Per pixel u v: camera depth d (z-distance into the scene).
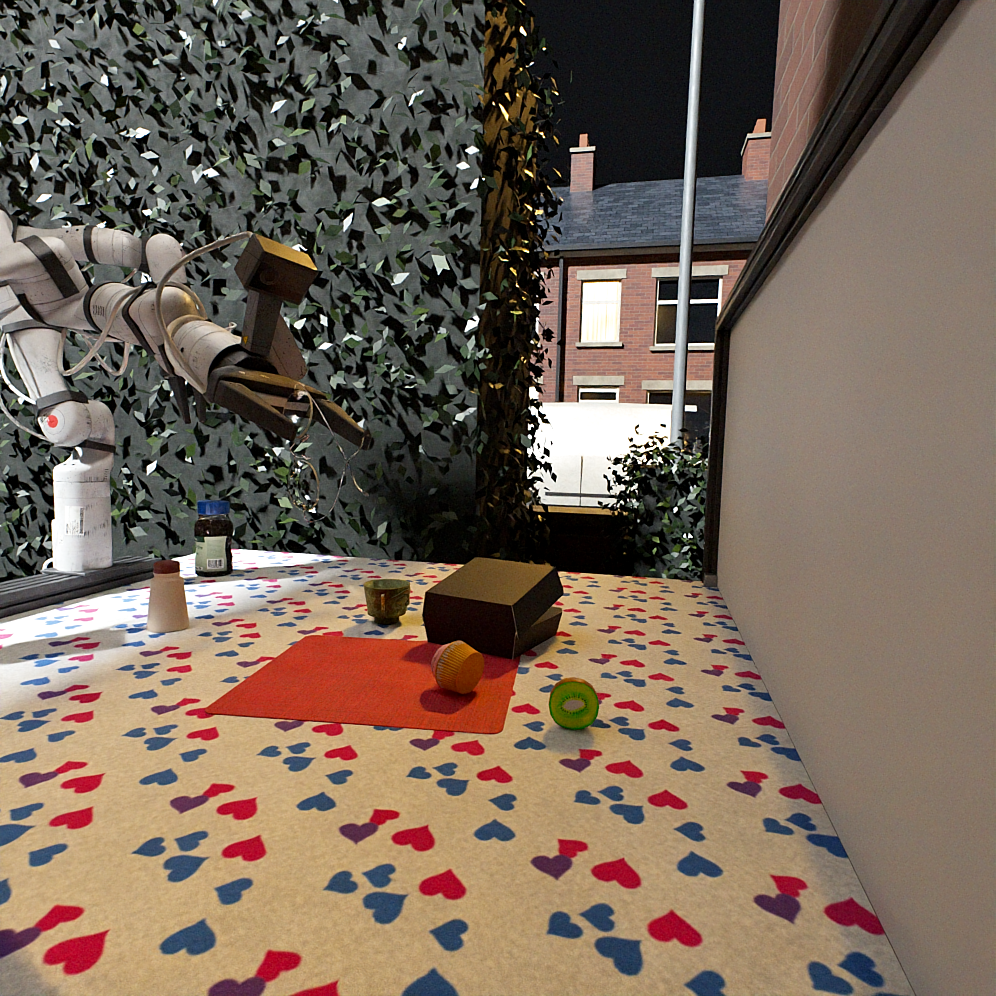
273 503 2.212
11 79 2.229
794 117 1.456
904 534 0.418
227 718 0.720
